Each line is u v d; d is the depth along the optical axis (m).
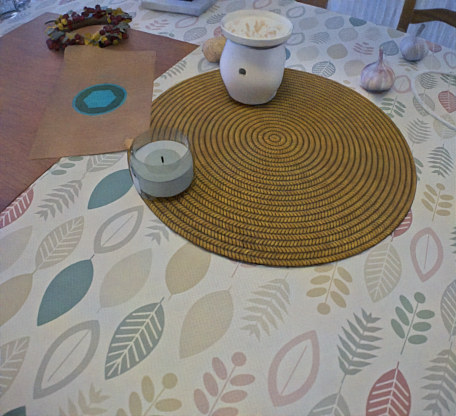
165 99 0.517
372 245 0.367
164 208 0.388
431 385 0.279
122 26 0.627
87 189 0.409
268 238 0.369
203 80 0.551
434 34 1.522
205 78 0.553
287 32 0.455
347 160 0.447
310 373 0.288
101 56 0.589
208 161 0.436
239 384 0.281
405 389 0.278
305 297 0.333
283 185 0.416
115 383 0.276
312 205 0.397
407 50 0.613
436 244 0.374
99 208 0.392
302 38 0.670
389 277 0.348
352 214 0.391
